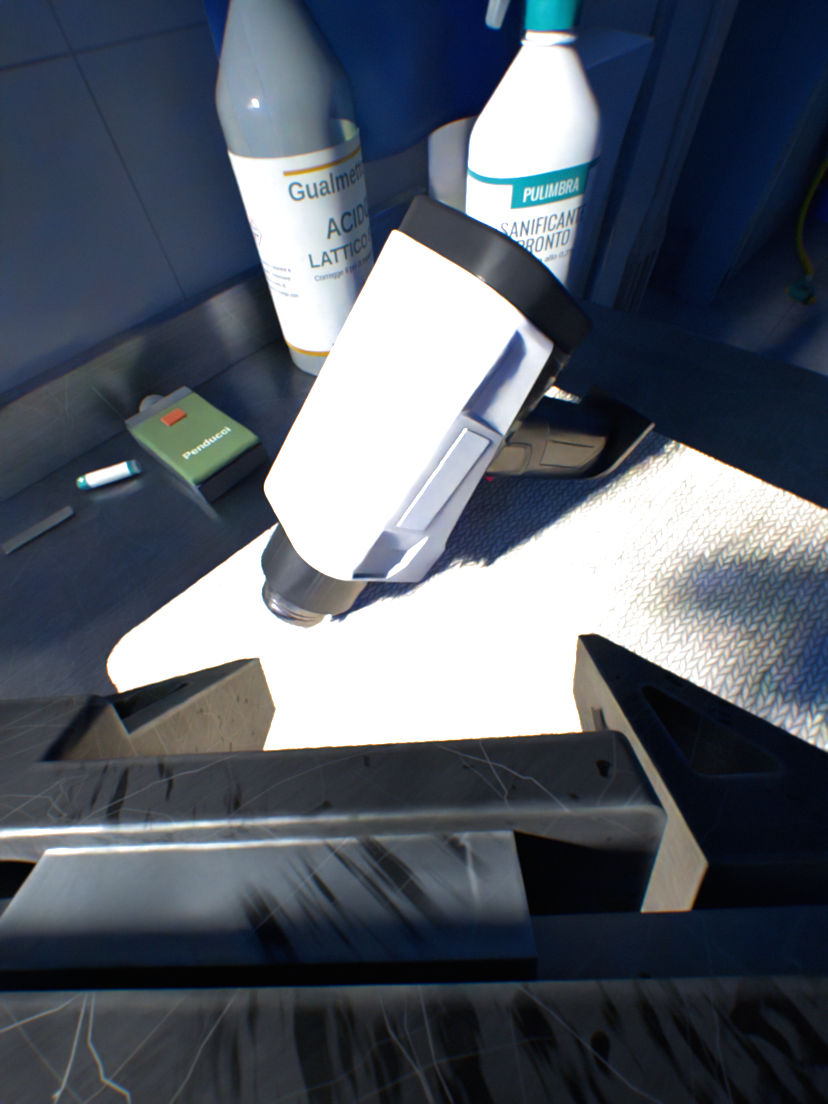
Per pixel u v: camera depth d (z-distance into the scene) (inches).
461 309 5.40
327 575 8.02
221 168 13.52
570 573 10.13
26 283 11.61
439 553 8.43
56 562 11.68
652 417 13.09
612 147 23.38
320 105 11.83
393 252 6.19
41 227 11.27
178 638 9.95
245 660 3.69
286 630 9.86
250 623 10.03
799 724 8.01
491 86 15.25
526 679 8.85
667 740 2.62
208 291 14.75
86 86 10.56
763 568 9.83
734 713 2.74
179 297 14.55
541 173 11.74
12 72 9.64
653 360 14.63
